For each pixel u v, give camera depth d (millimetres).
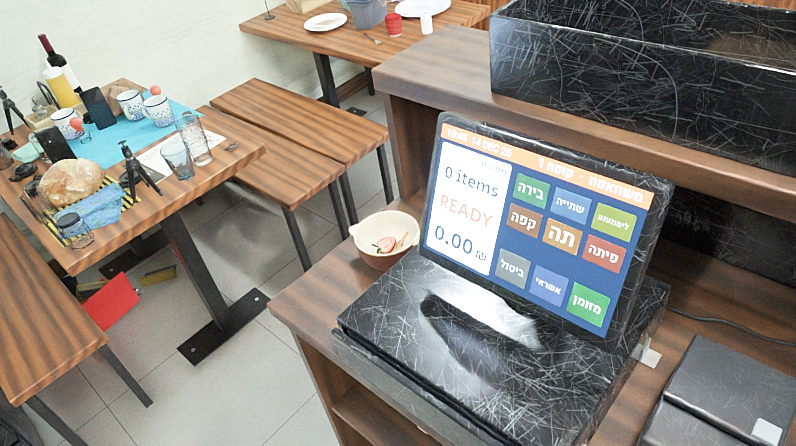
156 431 1865
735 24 765
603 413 764
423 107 1160
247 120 2599
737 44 778
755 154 670
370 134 2332
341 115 2492
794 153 637
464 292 875
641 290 832
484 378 750
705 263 990
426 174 1260
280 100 2688
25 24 2098
